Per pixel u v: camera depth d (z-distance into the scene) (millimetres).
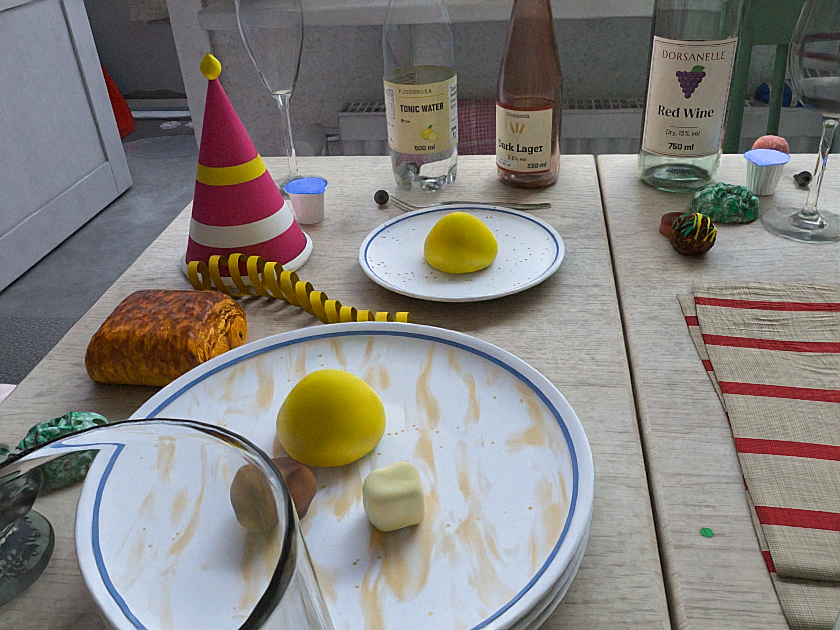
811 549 346
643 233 631
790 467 390
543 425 387
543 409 394
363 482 371
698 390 453
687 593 334
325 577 325
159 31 3330
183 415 413
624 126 1172
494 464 374
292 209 714
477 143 1210
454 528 343
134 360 470
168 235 681
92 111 2540
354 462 384
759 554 350
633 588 338
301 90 1311
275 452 393
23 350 1890
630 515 374
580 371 475
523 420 395
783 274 562
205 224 585
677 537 361
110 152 2636
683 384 459
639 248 609
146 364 468
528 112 677
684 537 360
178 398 418
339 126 1237
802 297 526
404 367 443
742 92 905
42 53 2285
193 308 489
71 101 2431
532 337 510
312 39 1262
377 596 313
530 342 505
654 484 393
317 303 531
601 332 511
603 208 699
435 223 646
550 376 473
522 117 681
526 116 680
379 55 1261
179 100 3478
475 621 291
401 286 557
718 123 662
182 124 3414
